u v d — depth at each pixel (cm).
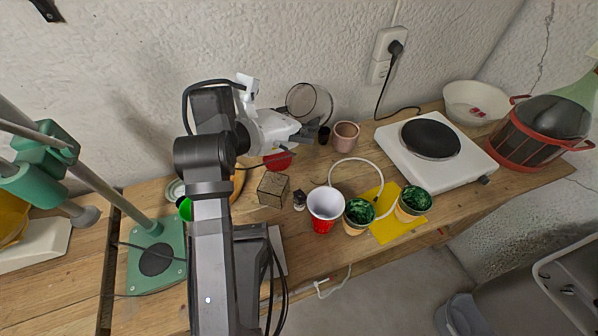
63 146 35.9
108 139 65.8
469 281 136.6
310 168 81.4
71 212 39.0
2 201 58.2
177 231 67.5
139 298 58.4
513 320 68.1
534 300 60.2
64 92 53.4
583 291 82.2
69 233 66.1
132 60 53.6
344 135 88.6
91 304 56.1
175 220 69.6
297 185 77.4
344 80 78.8
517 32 84.6
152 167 78.9
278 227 67.8
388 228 67.6
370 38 70.4
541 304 58.8
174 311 56.5
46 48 46.6
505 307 69.3
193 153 25.8
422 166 72.6
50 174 35.6
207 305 24.8
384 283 137.1
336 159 83.6
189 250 27.9
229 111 32.6
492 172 73.9
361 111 94.0
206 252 25.6
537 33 79.6
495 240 116.3
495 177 77.3
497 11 79.2
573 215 84.8
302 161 83.4
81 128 61.0
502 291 69.0
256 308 38.1
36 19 43.1
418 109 98.7
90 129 61.9
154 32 50.7
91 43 48.4
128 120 63.7
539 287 58.0
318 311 129.5
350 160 83.1
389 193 74.6
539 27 78.6
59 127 38.9
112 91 56.8
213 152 25.9
